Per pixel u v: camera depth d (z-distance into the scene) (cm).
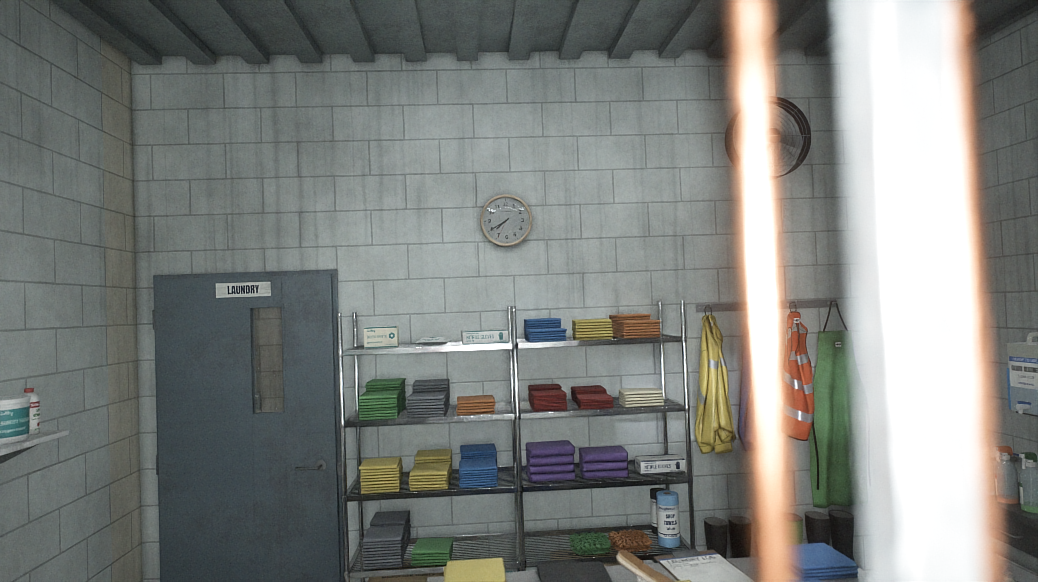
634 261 387.0
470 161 382.7
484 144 383.5
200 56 363.3
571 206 385.6
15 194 274.1
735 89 40.6
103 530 329.0
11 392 267.6
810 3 331.3
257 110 376.0
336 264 376.3
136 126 371.6
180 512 361.5
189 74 374.3
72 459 306.0
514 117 385.0
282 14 316.4
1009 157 364.5
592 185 386.7
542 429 380.8
